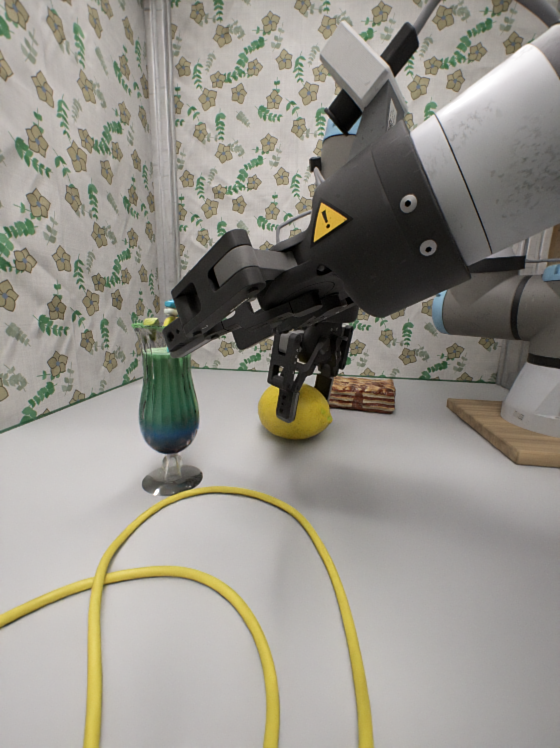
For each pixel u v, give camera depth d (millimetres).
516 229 122
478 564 212
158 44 657
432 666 151
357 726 129
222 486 286
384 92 140
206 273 143
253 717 131
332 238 138
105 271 575
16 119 400
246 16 661
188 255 774
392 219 124
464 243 128
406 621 173
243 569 204
